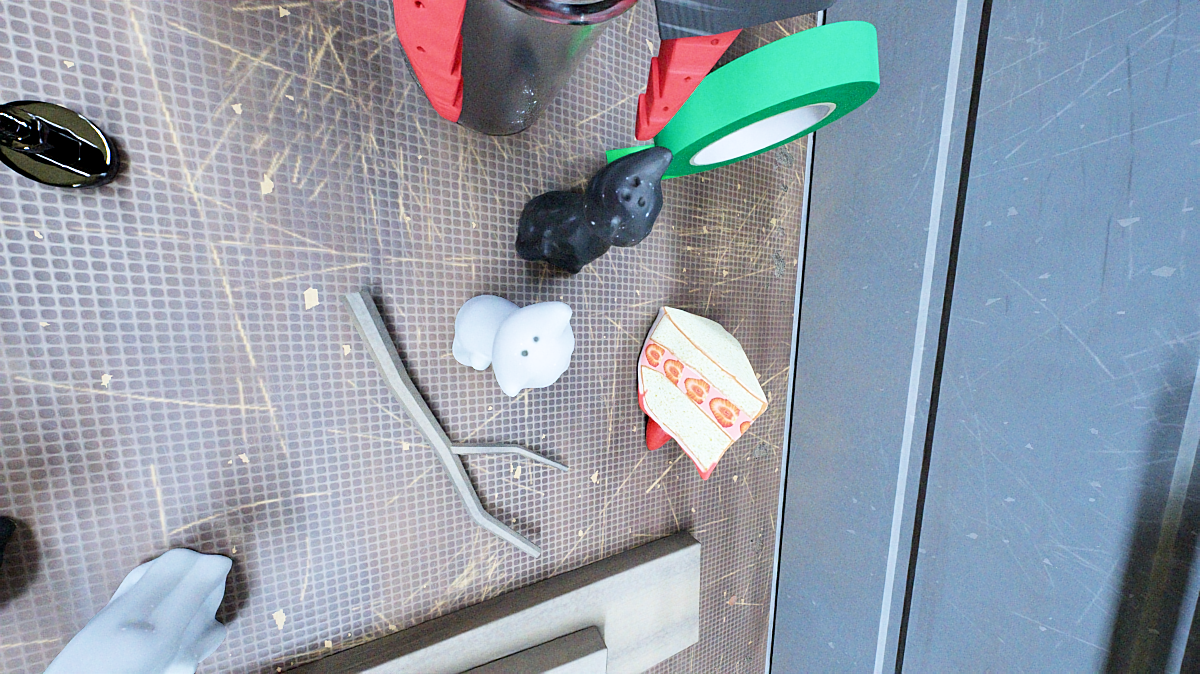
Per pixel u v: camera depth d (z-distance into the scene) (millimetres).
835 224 310
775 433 351
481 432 223
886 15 270
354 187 180
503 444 227
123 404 154
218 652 178
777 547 377
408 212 192
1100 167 187
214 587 165
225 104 157
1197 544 169
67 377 146
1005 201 218
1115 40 181
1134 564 183
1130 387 181
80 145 136
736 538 344
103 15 139
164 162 151
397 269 193
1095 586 194
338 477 192
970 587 240
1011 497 221
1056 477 204
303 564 190
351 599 202
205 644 157
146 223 150
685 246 276
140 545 161
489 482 229
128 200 147
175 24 148
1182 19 165
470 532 228
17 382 140
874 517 291
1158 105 171
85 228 143
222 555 174
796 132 232
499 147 208
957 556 245
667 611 284
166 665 142
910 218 262
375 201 185
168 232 154
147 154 148
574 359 246
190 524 168
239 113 159
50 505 148
